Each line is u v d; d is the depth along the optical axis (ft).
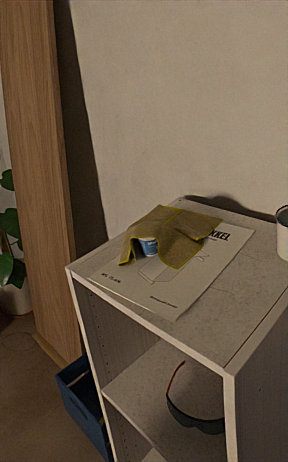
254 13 2.234
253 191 2.581
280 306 1.603
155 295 1.882
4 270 5.146
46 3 3.565
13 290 5.483
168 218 2.683
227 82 2.541
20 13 4.023
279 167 2.364
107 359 2.541
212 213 2.653
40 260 4.578
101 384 2.519
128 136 3.581
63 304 4.259
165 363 2.663
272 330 1.502
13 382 4.284
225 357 1.393
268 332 1.472
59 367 4.459
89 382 4.010
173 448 1.999
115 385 2.533
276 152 2.358
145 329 2.801
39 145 4.081
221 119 2.663
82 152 4.334
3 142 6.357
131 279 2.060
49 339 4.849
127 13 3.152
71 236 3.914
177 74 2.892
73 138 4.414
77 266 2.293
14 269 5.412
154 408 2.286
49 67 3.666
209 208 2.737
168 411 2.244
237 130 2.573
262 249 2.089
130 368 2.674
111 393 2.466
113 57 3.453
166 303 1.798
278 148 2.339
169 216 2.709
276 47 2.177
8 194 6.634
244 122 2.509
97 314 2.445
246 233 2.286
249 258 2.034
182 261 2.135
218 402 2.237
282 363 1.659
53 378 4.286
